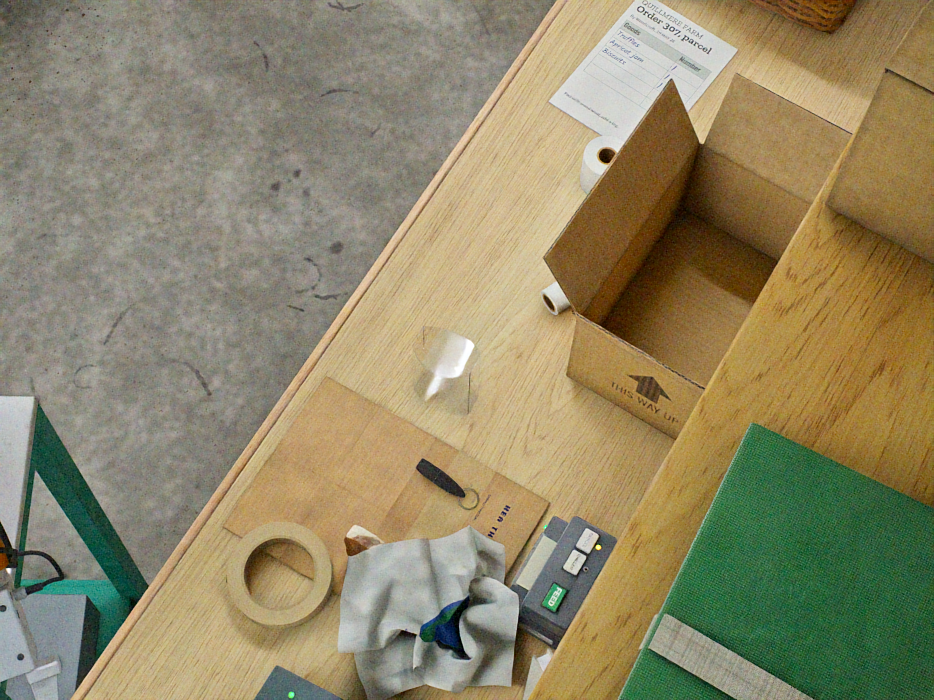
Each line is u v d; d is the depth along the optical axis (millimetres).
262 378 2809
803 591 897
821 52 2041
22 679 2264
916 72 888
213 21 3115
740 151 1784
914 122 910
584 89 2006
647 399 1767
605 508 1782
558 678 899
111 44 3087
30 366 2806
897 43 2049
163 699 1682
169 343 2832
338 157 2998
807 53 2039
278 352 2830
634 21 2050
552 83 2011
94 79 3053
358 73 3076
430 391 1834
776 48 2041
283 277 2891
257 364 2820
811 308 998
